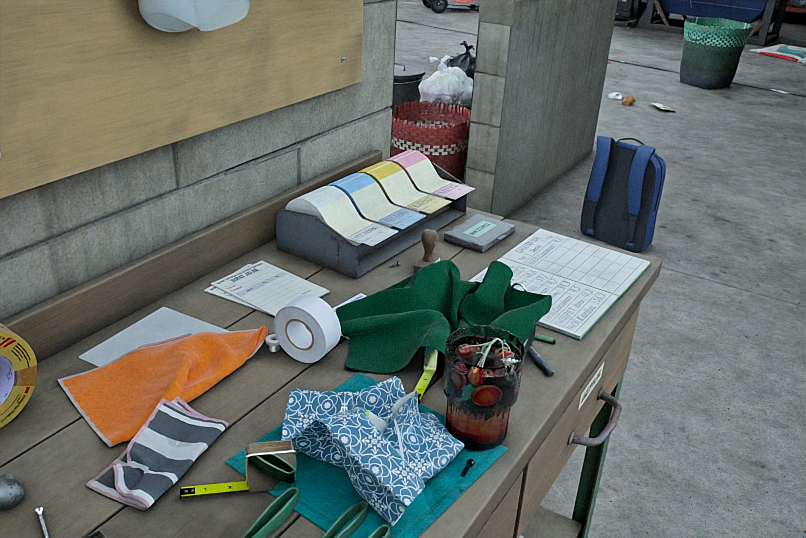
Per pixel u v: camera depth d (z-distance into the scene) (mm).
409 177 1385
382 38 1460
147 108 979
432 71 6153
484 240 1309
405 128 3420
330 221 1207
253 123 1213
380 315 1025
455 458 837
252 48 1112
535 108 3515
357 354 1007
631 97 5455
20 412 875
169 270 1112
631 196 3167
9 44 799
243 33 1088
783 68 6881
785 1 8059
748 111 5493
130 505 754
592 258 1283
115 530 728
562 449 1066
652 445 2174
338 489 787
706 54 5912
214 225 1183
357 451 730
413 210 1299
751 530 1903
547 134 3756
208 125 1080
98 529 728
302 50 1211
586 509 1576
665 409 2327
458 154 3502
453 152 3468
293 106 1287
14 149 837
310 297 976
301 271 1210
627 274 1237
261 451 755
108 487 775
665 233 3502
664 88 5998
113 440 828
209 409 895
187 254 1135
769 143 4822
